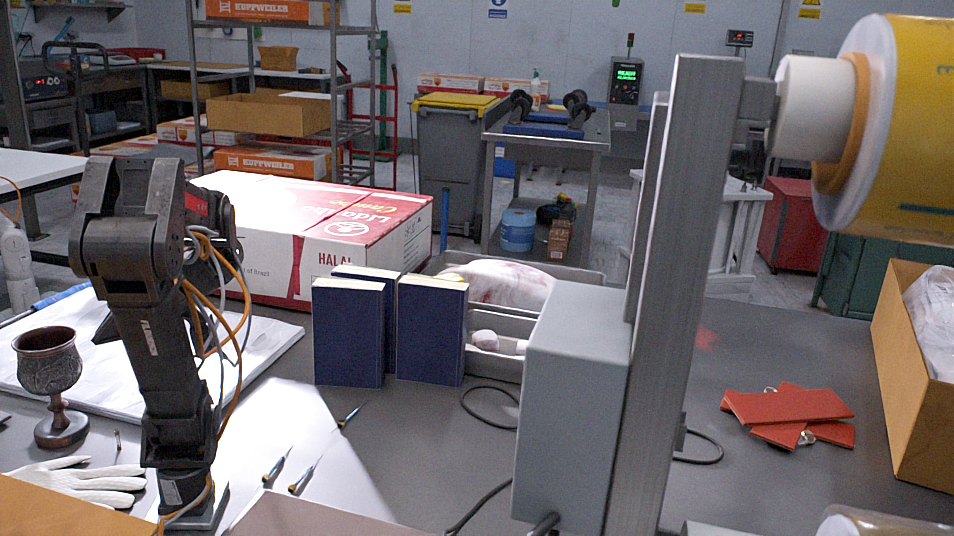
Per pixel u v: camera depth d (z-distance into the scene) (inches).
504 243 143.89
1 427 35.62
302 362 44.50
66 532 20.47
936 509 33.26
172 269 23.55
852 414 40.00
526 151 147.37
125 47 287.13
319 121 144.55
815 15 233.85
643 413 18.05
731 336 51.91
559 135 127.69
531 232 142.88
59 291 103.52
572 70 257.75
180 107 297.66
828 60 14.78
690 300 16.75
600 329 19.60
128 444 35.02
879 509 33.14
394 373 43.74
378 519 29.31
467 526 30.80
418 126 166.60
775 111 15.32
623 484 18.89
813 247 157.68
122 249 22.44
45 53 138.45
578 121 127.95
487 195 134.27
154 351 25.71
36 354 32.32
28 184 102.82
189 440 29.28
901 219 13.80
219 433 30.10
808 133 14.53
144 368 26.31
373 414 39.15
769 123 15.25
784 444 37.24
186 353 27.39
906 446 34.87
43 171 107.17
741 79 14.91
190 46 137.47
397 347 42.30
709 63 14.99
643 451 18.39
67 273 139.84
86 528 20.61
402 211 56.76
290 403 39.74
